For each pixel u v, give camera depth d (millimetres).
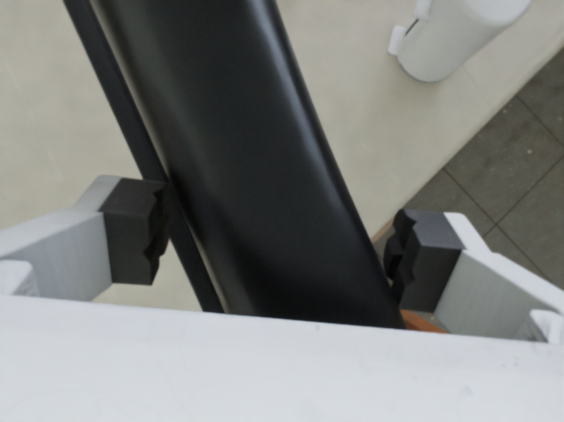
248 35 69
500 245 1157
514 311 73
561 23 418
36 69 384
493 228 1157
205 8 65
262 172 73
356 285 78
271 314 75
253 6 69
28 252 65
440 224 88
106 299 384
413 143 406
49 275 70
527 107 1171
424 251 81
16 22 383
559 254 1168
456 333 85
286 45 75
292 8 400
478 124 412
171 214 132
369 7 405
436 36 334
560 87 1176
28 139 382
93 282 80
